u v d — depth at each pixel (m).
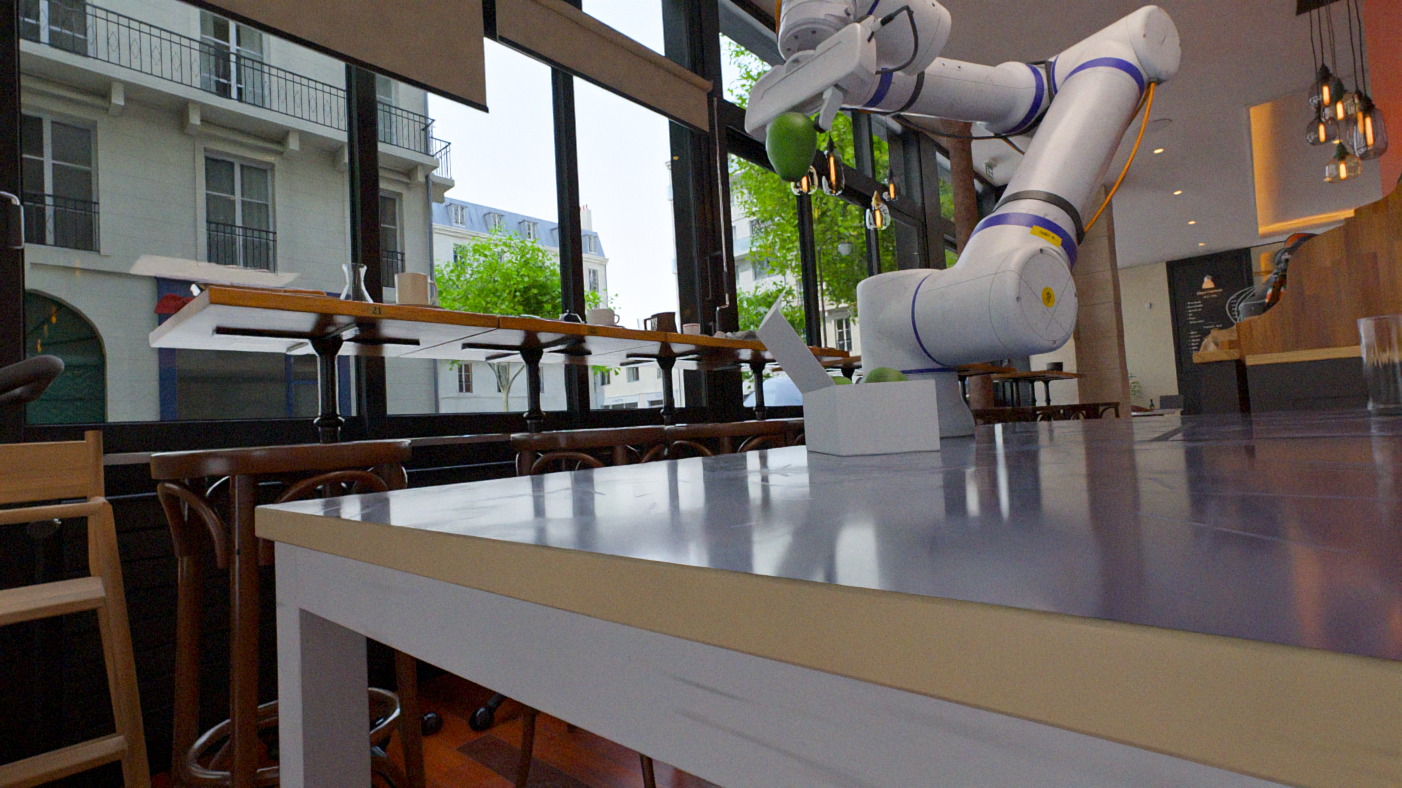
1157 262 11.551
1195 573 0.149
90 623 1.530
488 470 2.331
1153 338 11.641
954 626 0.139
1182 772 0.122
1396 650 0.101
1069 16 4.097
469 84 2.427
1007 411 3.469
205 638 1.685
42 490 1.339
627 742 0.224
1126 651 0.119
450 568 0.287
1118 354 7.145
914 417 0.692
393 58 2.214
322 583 0.420
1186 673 0.113
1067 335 0.925
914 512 0.267
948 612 0.140
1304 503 0.236
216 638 1.702
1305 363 2.076
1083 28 4.237
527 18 2.652
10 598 1.202
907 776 0.157
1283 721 0.105
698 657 0.202
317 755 0.456
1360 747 0.100
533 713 1.450
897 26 0.892
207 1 1.827
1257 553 0.165
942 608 0.141
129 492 1.667
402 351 1.962
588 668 0.238
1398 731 0.097
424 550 0.303
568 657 0.246
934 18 0.903
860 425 0.692
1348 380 2.014
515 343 1.938
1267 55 4.745
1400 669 0.097
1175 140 6.164
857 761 0.166
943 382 1.066
